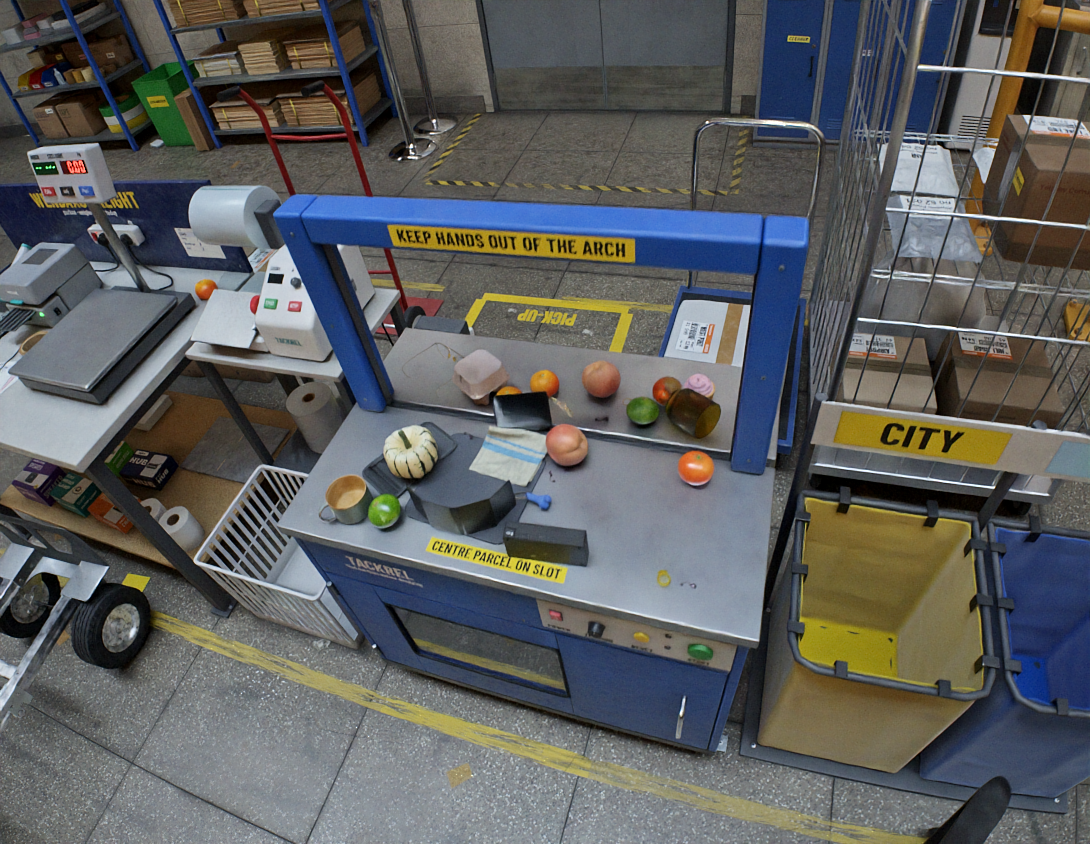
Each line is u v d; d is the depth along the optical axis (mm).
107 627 1833
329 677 1816
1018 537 1255
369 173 4088
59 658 1950
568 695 1443
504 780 1567
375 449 1360
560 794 1527
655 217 924
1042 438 1068
